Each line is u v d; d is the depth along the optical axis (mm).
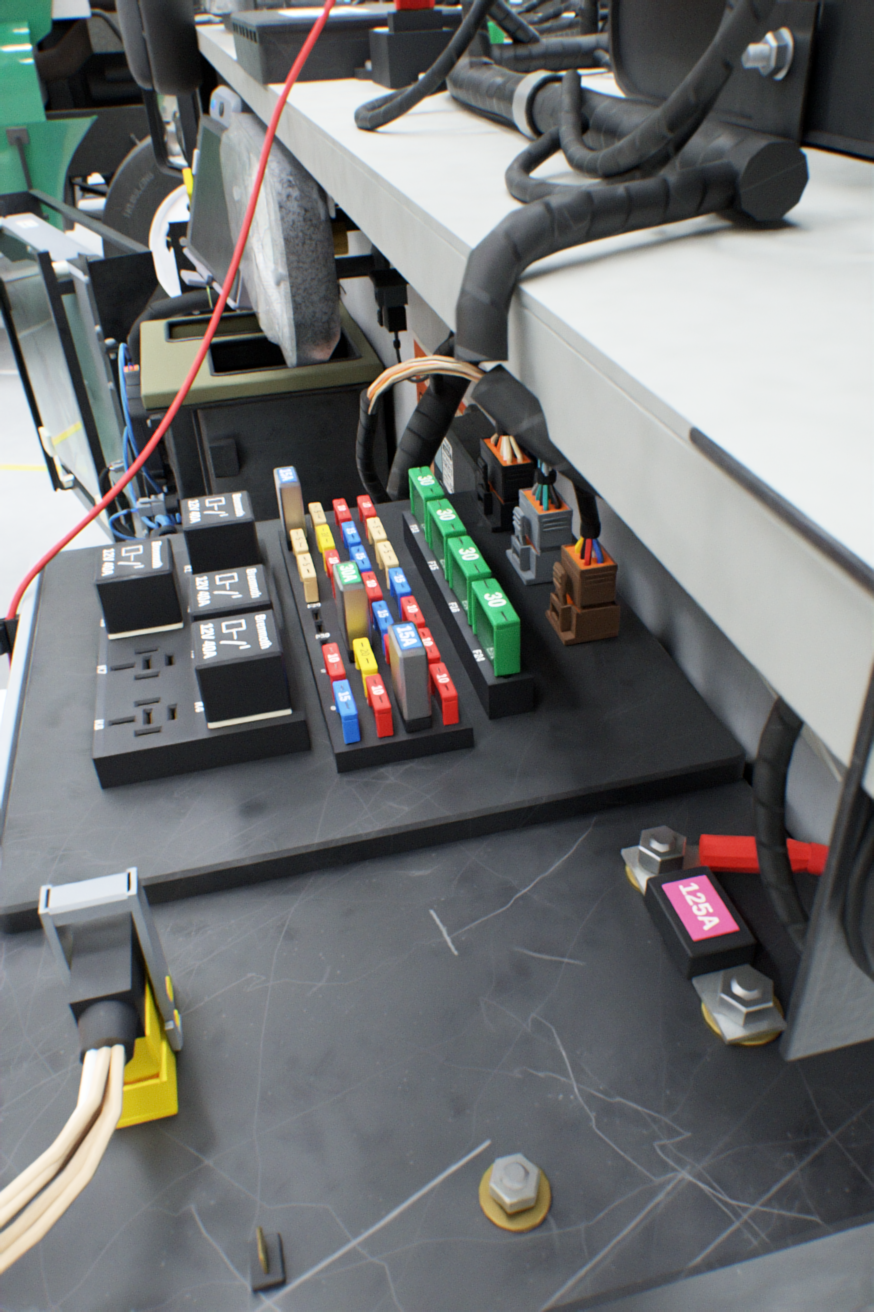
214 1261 215
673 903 274
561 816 321
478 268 185
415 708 326
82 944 229
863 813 110
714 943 263
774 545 116
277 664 322
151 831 310
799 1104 239
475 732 344
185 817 315
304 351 582
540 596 415
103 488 2429
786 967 271
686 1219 218
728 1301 221
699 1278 211
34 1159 236
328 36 552
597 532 370
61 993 274
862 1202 220
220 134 932
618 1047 253
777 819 186
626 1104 241
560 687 363
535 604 410
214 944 286
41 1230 192
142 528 2506
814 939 121
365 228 339
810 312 168
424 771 328
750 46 299
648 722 344
